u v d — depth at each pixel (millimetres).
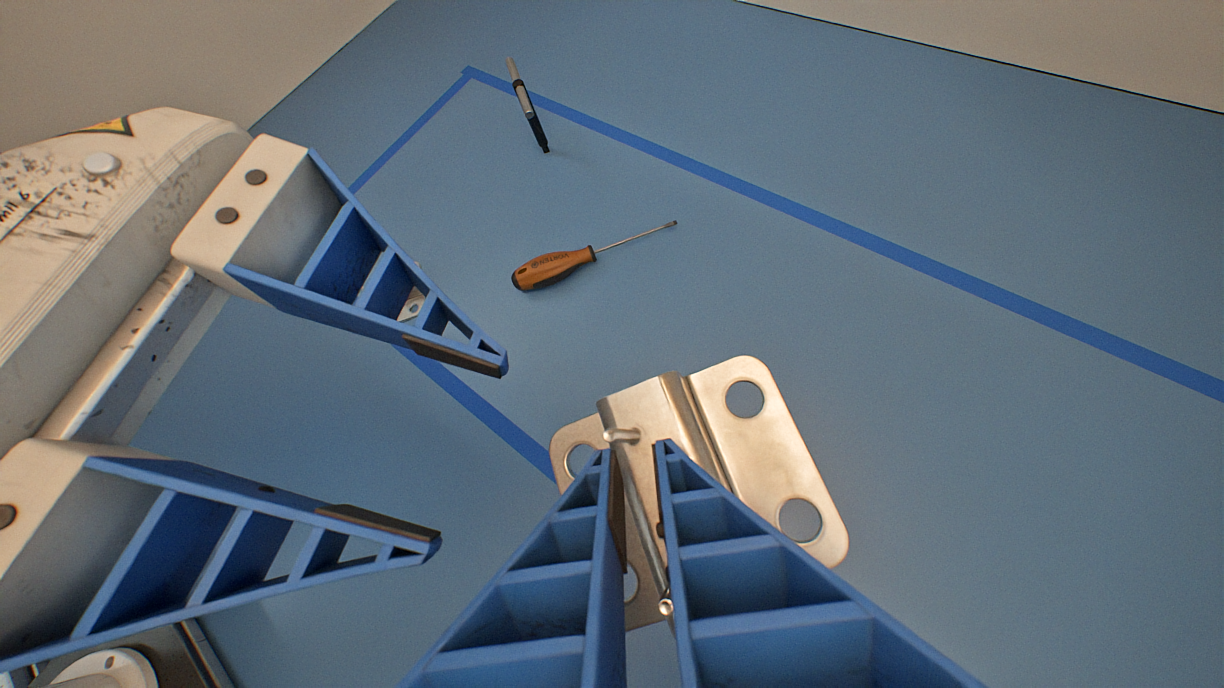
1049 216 416
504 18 709
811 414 383
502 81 645
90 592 90
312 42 724
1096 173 425
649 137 548
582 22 668
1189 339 355
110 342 94
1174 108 437
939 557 327
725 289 446
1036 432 348
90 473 82
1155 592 298
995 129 464
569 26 669
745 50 580
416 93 671
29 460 78
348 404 472
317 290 105
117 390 94
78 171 90
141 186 92
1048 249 404
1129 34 421
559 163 558
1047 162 438
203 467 101
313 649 380
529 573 78
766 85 548
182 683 353
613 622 76
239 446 475
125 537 94
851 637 62
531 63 650
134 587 80
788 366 404
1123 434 337
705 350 424
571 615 81
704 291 450
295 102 720
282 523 97
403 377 473
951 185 447
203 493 83
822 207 464
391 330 104
